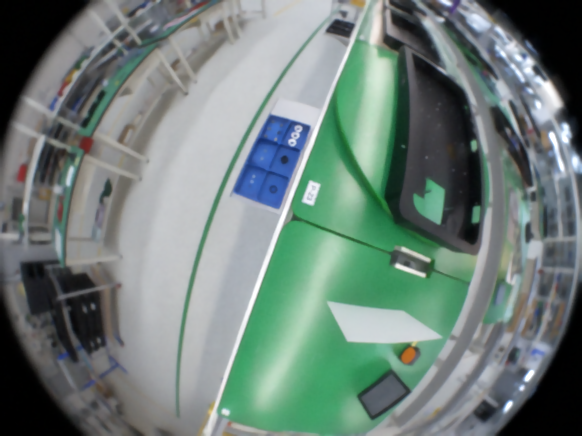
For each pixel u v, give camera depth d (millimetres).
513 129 477
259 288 520
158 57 761
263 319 487
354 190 513
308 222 520
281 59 1438
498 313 454
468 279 484
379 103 494
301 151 519
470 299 1228
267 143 531
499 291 452
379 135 483
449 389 1080
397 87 503
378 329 329
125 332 1220
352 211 508
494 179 620
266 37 1486
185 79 1438
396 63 518
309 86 1400
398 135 451
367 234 503
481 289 572
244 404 453
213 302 1265
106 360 1144
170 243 1300
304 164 525
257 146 531
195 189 1331
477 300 570
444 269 491
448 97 506
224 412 443
